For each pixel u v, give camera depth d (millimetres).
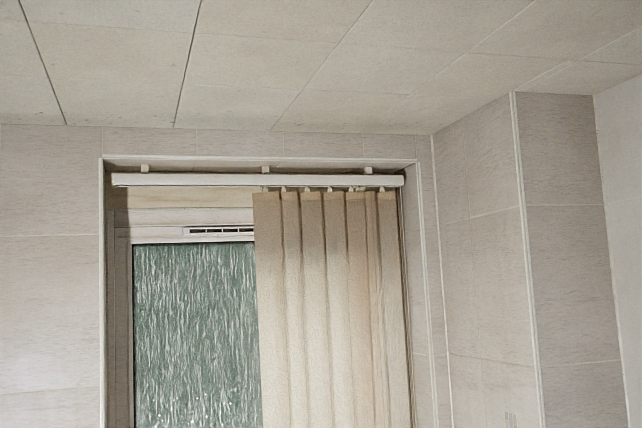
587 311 1663
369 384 2040
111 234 1977
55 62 1326
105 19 1137
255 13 1145
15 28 1157
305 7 1131
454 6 1158
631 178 1636
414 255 2140
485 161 1818
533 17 1222
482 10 1181
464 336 1946
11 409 1662
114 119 1763
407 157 2103
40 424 1678
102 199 1803
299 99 1663
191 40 1249
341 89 1603
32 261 1726
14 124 1761
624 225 1662
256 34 1238
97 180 1805
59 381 1705
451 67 1478
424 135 2134
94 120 1763
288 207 2050
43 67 1354
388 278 2121
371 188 2253
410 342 2180
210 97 1609
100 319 1755
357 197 2120
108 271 1954
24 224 1733
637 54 1457
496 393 1777
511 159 1693
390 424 2063
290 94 1618
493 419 1793
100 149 1819
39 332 1707
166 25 1175
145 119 1779
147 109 1686
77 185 1787
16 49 1251
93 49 1268
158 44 1259
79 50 1269
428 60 1428
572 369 1626
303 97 1648
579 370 1632
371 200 2130
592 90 1716
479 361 1862
